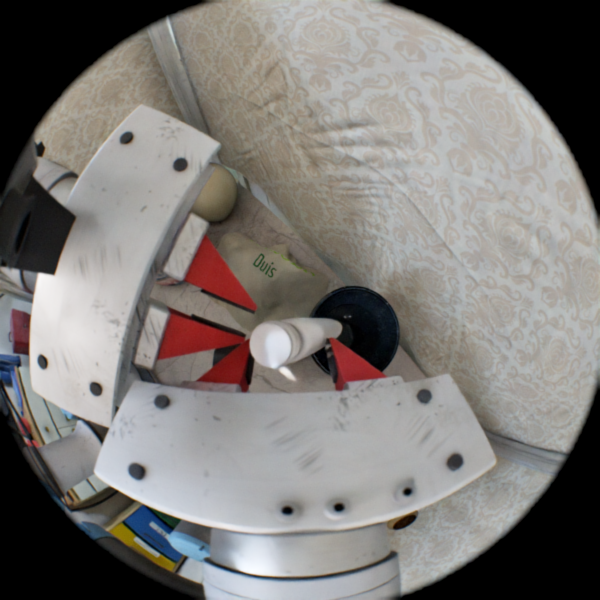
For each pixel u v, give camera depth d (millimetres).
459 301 205
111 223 54
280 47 89
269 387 410
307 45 77
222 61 151
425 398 63
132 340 79
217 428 57
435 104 77
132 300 64
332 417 63
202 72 190
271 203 846
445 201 137
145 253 65
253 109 226
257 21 55
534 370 112
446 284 205
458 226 141
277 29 64
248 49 109
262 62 123
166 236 84
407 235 213
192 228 87
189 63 166
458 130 80
